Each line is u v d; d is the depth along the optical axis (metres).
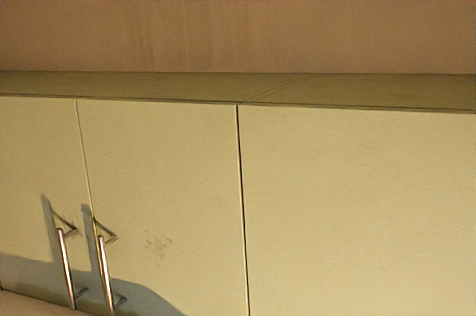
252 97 0.748
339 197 0.679
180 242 0.829
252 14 1.010
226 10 1.032
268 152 0.707
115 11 1.154
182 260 0.838
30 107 0.891
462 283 0.639
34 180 0.943
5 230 1.028
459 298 0.647
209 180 0.766
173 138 0.773
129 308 0.932
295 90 0.790
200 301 0.848
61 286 1.001
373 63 0.934
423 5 0.868
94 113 0.828
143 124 0.790
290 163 0.697
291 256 0.741
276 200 0.724
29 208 0.974
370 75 0.911
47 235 0.974
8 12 1.301
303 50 0.986
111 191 0.864
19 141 0.930
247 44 1.034
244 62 1.049
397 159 0.629
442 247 0.637
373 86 0.789
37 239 0.991
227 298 0.820
